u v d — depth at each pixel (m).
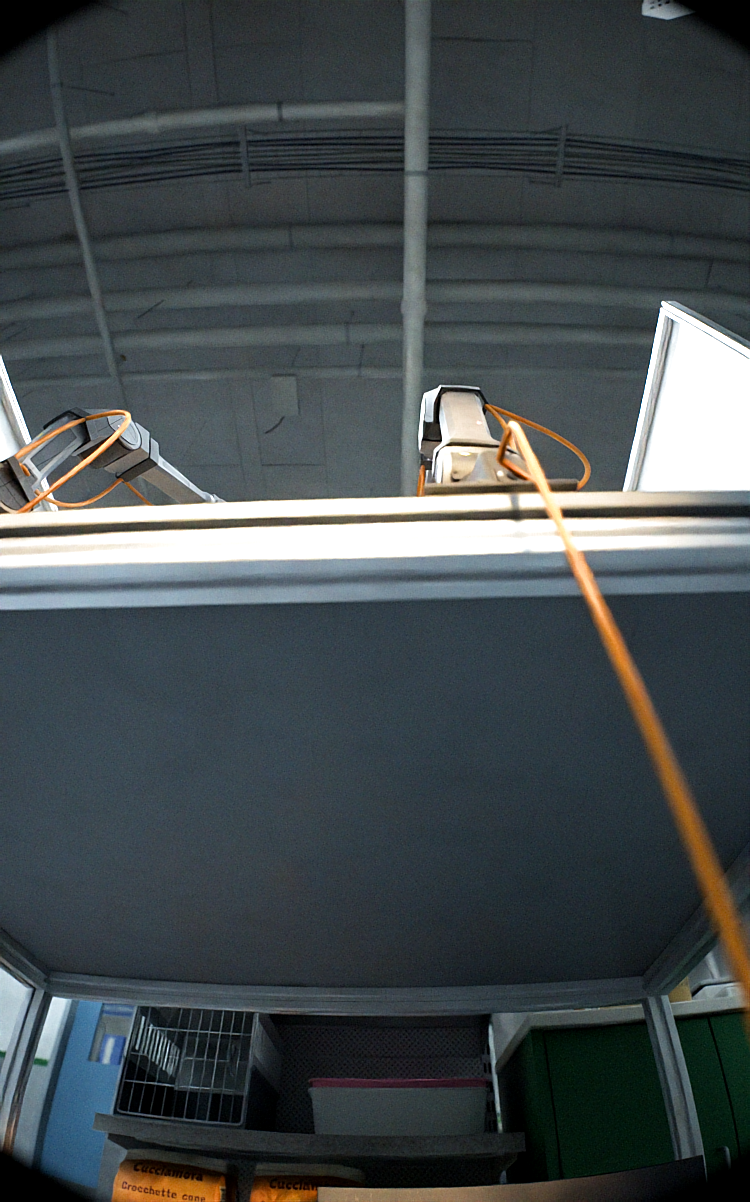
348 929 0.919
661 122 2.855
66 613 0.503
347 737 0.606
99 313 2.888
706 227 3.189
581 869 0.788
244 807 0.692
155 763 0.639
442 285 2.947
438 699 0.568
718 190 3.054
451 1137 1.056
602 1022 1.180
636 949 0.993
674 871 0.799
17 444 1.189
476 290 2.952
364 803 0.683
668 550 0.405
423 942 0.953
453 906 0.861
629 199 3.124
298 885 0.820
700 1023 1.175
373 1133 1.112
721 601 0.488
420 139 2.227
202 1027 1.480
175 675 0.550
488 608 0.495
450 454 0.587
